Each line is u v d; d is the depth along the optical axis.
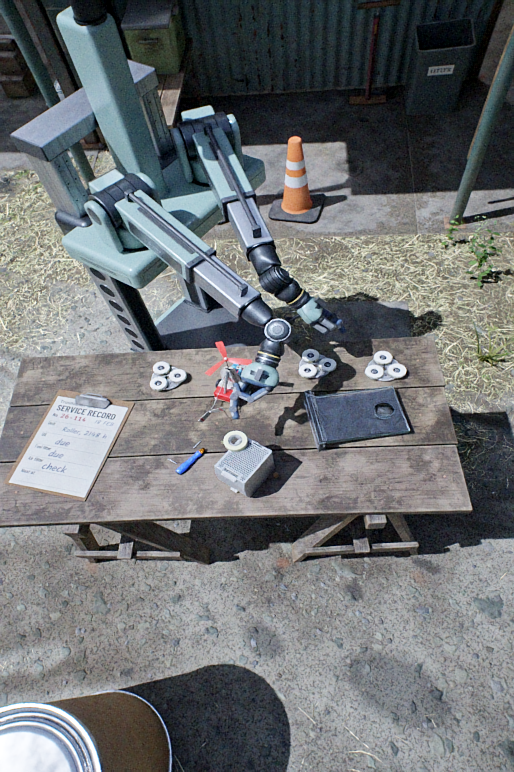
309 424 1.496
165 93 3.097
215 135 1.511
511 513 2.102
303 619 1.962
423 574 2.009
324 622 1.951
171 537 1.843
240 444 1.320
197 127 1.516
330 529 1.612
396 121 3.477
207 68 3.624
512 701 1.794
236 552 2.108
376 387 1.542
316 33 3.411
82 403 1.588
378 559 2.050
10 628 2.036
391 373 1.532
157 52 3.095
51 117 1.441
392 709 1.802
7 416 1.597
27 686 1.932
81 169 2.746
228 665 1.906
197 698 1.863
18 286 2.992
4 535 2.230
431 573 2.009
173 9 3.051
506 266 2.768
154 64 3.154
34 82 4.061
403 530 1.640
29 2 2.922
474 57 3.500
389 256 2.877
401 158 3.283
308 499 1.381
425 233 2.936
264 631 1.952
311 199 3.131
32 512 1.429
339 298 2.754
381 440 1.452
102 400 1.581
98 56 1.254
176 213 1.593
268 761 1.762
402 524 1.613
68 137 1.425
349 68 3.579
